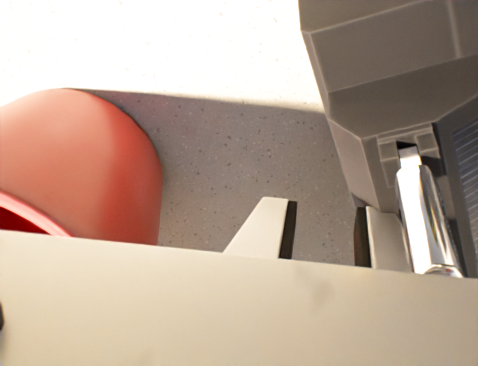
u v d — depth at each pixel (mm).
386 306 55
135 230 192
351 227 263
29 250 62
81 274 58
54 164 177
